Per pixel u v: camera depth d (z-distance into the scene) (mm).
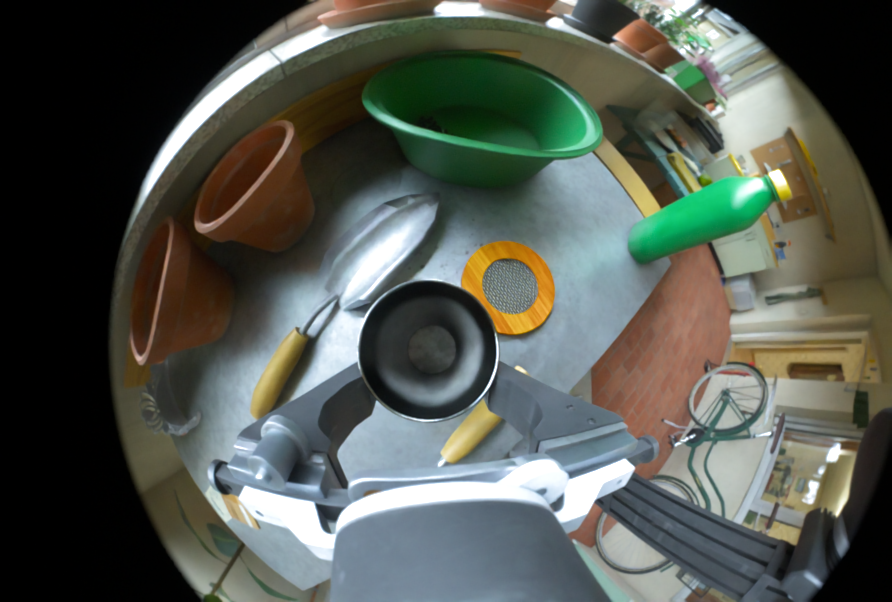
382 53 80
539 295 232
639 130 483
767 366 2202
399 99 139
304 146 137
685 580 551
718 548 99
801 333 991
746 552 68
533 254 231
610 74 272
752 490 726
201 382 102
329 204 170
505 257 221
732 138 840
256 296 144
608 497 290
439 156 154
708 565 96
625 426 82
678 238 208
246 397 136
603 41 112
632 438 77
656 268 311
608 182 288
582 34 98
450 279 214
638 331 1348
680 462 1377
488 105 216
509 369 130
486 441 222
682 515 178
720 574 75
